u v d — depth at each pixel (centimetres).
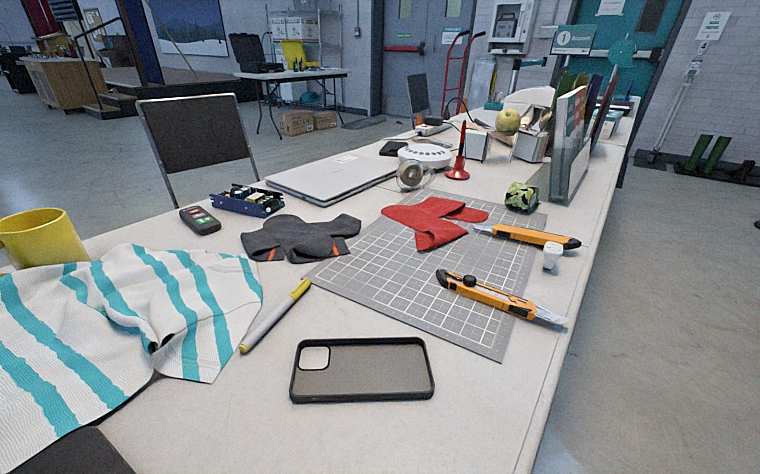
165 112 127.8
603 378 121.7
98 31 1032.2
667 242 208.1
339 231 60.7
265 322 40.7
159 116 126.7
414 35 482.2
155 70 541.4
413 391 33.2
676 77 323.8
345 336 40.7
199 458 28.5
